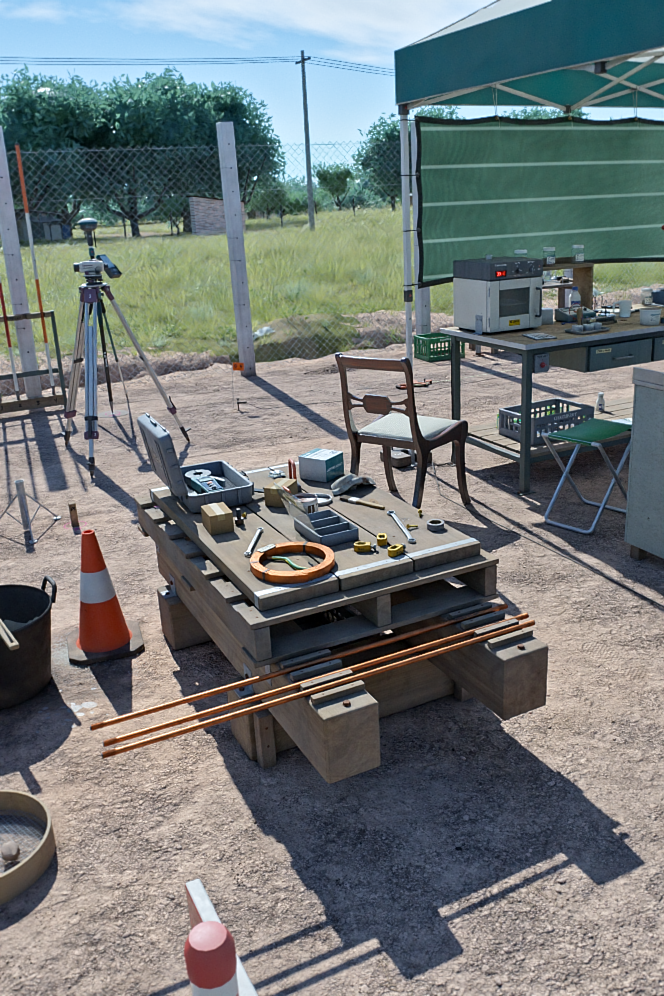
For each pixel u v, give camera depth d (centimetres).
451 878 202.9
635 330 456.2
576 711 265.6
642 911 190.1
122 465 544.2
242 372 803.5
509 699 227.9
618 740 250.5
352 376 777.9
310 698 210.4
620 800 225.7
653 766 238.3
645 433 349.3
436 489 471.4
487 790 232.5
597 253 537.2
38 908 199.3
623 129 521.4
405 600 266.7
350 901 197.6
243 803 232.3
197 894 93.2
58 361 695.2
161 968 181.9
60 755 256.4
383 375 775.6
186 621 312.4
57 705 282.7
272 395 718.2
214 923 72.7
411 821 222.4
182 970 181.2
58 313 1298.9
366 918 192.6
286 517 282.2
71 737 265.1
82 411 696.5
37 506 476.3
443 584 268.1
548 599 339.2
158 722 270.9
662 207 550.1
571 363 461.9
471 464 511.4
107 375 670.6
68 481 517.6
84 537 305.0
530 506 439.3
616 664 290.4
